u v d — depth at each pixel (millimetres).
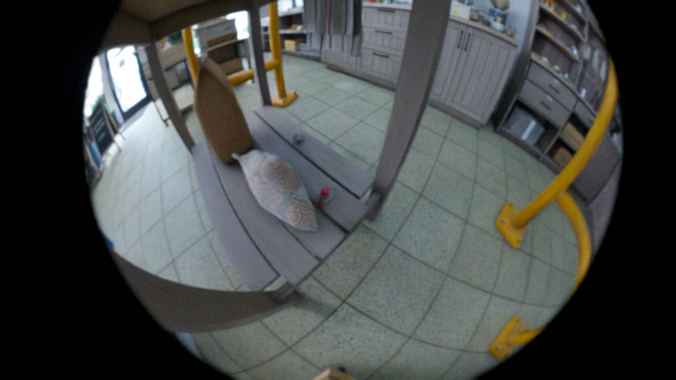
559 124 643
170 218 410
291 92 1430
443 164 901
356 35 410
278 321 263
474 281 367
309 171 501
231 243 282
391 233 588
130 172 433
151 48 191
